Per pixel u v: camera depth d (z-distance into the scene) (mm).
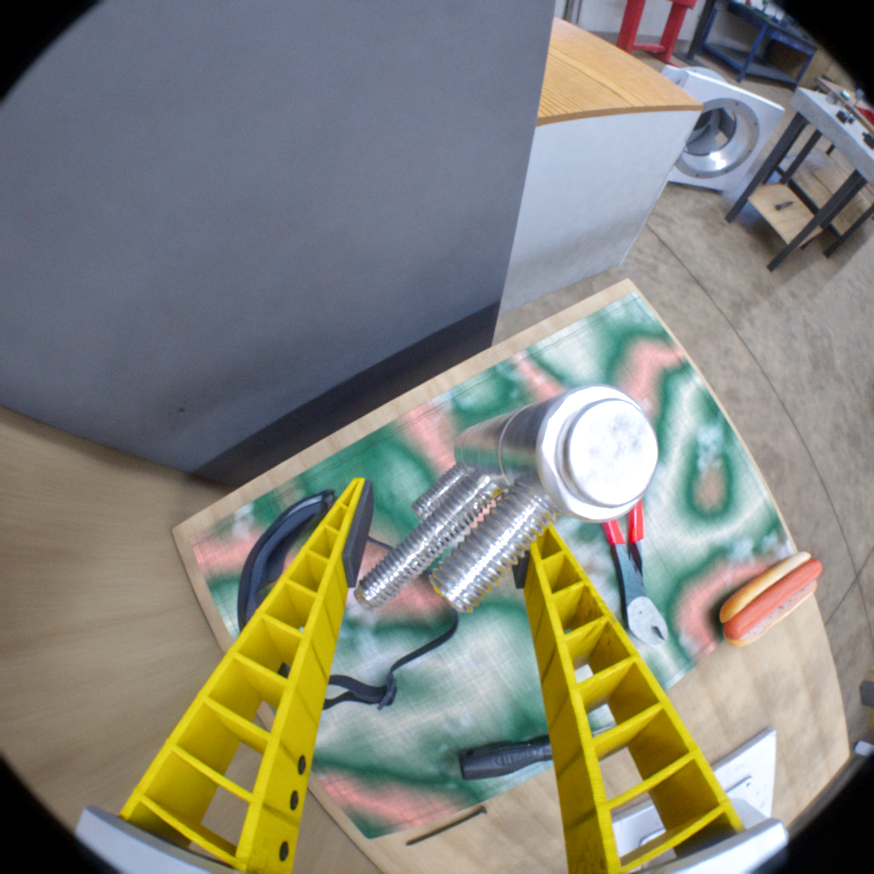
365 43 115
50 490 174
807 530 1078
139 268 156
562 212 928
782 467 1154
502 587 274
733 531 274
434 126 178
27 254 101
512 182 250
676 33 1755
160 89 88
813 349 1289
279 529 243
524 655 259
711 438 297
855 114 707
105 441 245
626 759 226
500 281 379
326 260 235
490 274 357
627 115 644
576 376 317
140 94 84
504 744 227
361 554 93
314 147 157
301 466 304
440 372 514
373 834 213
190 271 180
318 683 59
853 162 654
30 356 142
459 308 387
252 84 110
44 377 159
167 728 161
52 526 164
